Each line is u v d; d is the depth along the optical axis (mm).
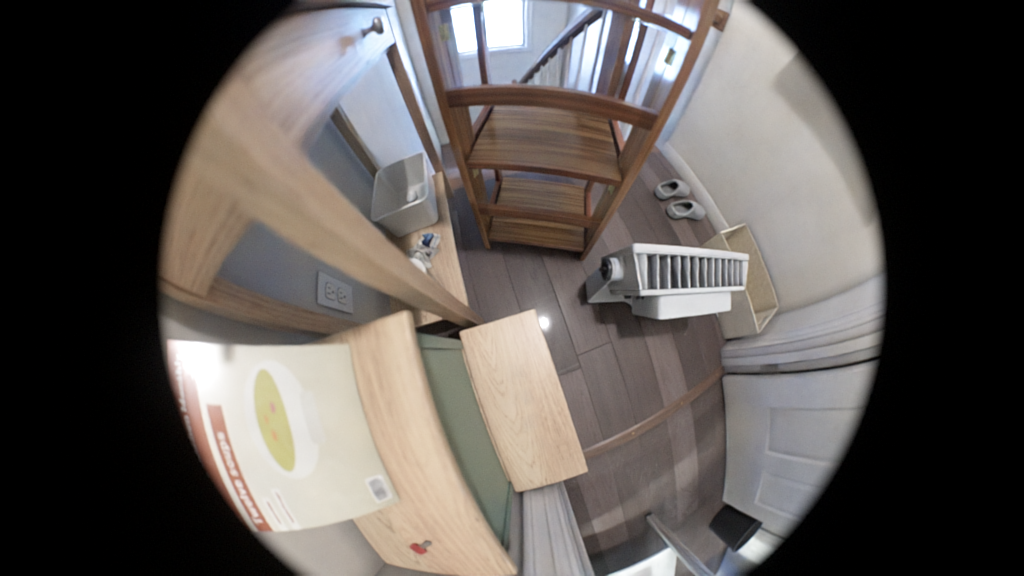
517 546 174
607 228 781
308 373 139
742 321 529
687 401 577
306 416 116
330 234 97
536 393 402
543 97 225
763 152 354
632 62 244
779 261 451
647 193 841
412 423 175
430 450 166
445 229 601
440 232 599
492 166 380
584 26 423
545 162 371
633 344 655
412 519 132
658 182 868
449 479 156
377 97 625
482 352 426
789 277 406
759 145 357
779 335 353
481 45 259
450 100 235
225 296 70
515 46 1582
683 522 371
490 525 168
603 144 394
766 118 249
